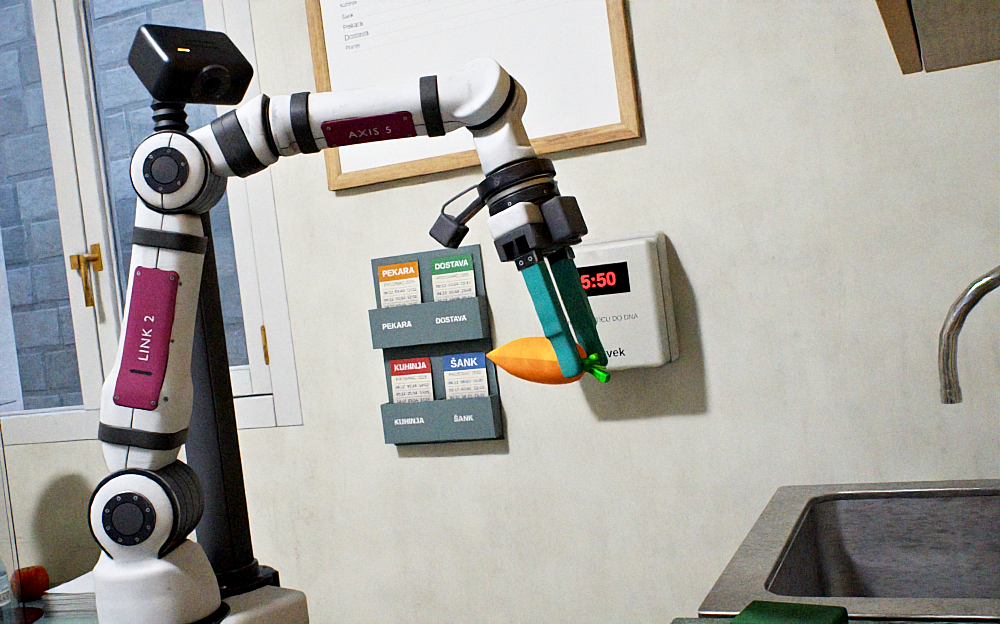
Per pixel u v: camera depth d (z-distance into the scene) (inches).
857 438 65.57
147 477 35.74
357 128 35.78
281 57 81.02
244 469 84.75
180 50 38.11
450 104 35.27
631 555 71.98
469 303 74.06
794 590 54.68
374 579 80.41
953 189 62.54
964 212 62.37
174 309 36.02
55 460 93.02
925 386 63.80
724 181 67.95
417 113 35.46
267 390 83.77
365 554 80.60
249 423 84.28
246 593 39.53
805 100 65.63
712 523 69.58
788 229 66.51
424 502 78.26
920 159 63.17
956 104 62.20
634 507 71.69
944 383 51.70
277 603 38.11
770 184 66.79
